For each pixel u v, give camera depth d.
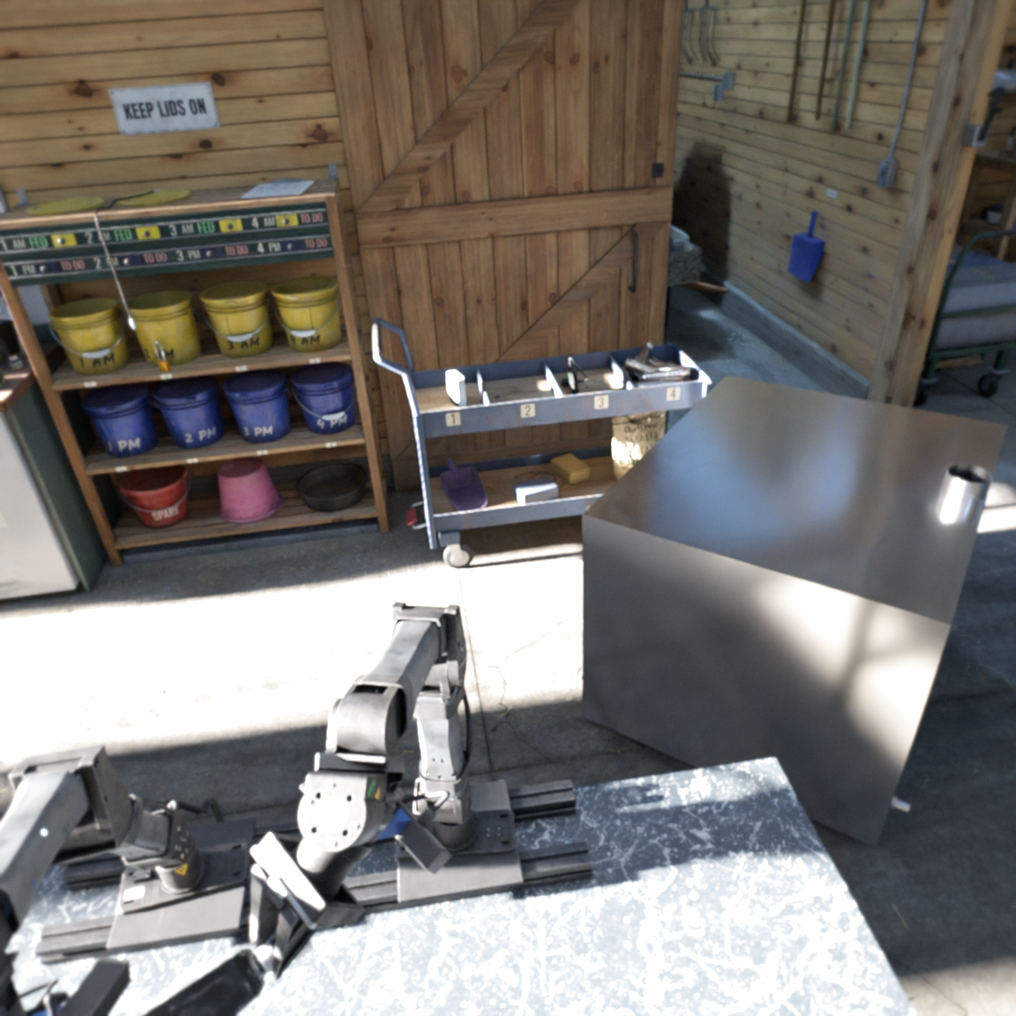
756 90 4.961
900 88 3.600
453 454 3.703
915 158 3.558
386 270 3.217
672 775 1.361
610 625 2.148
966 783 2.215
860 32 3.841
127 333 3.260
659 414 3.216
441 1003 1.065
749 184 5.219
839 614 1.718
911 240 3.611
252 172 3.018
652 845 1.249
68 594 3.233
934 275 3.653
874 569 1.748
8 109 2.789
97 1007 0.663
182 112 2.867
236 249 2.773
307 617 3.016
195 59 2.791
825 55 4.081
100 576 3.330
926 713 2.439
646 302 3.453
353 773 0.708
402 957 1.121
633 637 2.119
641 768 2.323
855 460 2.166
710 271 6.027
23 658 2.906
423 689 1.029
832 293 4.382
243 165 2.992
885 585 1.698
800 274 4.553
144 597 3.185
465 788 1.143
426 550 3.357
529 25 2.817
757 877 1.193
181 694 2.698
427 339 3.397
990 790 2.191
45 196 2.950
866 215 3.978
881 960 1.080
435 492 3.309
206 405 3.183
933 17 3.334
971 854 2.032
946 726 2.391
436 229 3.143
